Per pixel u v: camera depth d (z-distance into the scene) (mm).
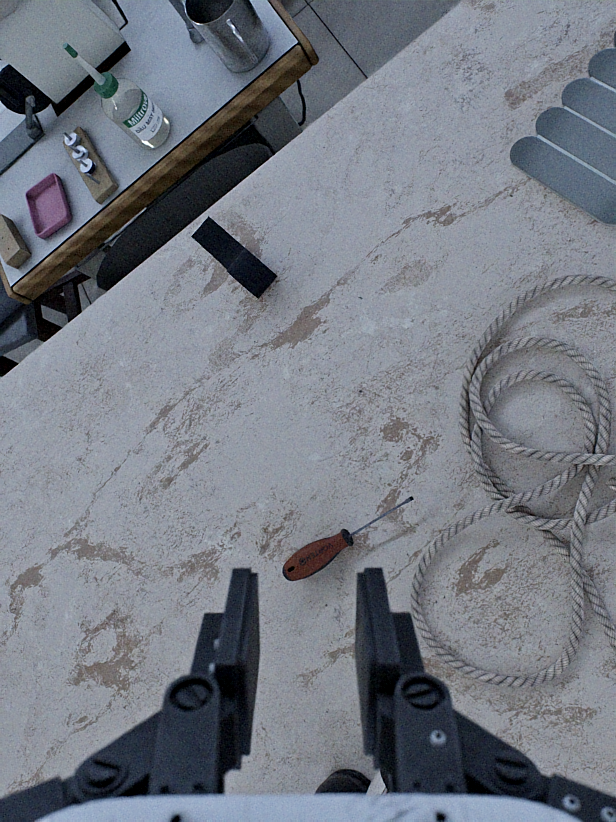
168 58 881
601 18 611
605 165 574
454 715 137
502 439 557
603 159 576
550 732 513
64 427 769
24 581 747
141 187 861
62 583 726
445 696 135
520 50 636
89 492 736
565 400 557
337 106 707
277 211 711
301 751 586
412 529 586
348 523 610
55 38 859
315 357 658
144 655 667
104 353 767
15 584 751
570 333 566
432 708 134
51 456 768
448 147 646
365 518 605
